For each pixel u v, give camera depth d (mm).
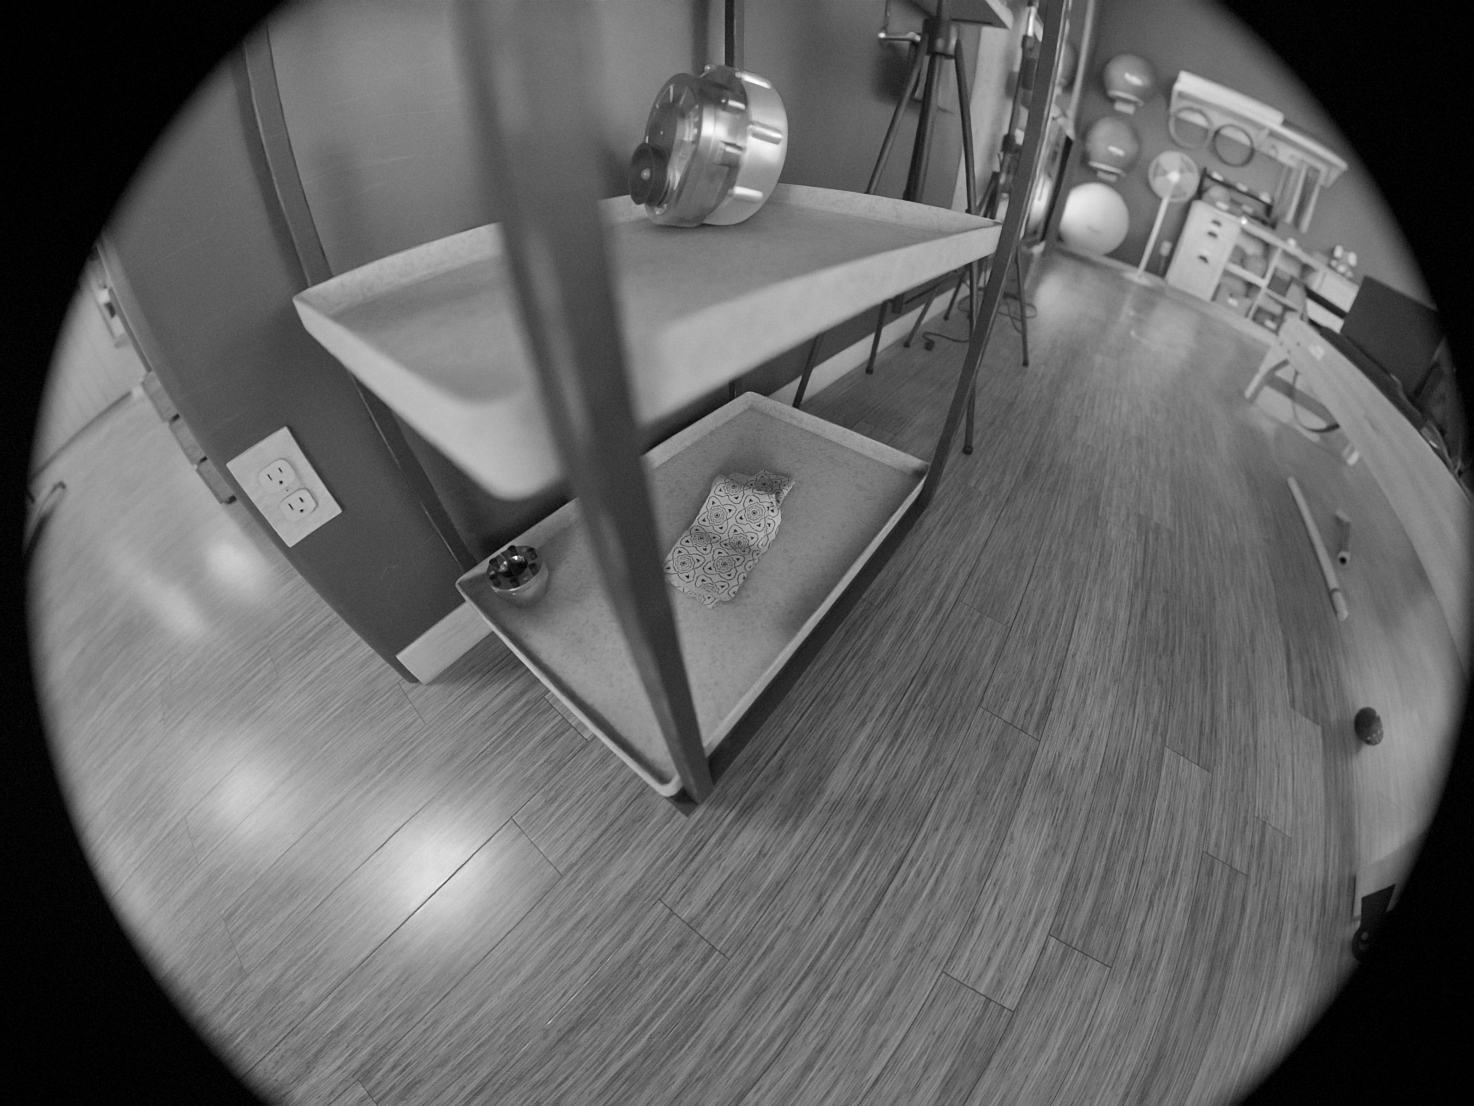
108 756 402
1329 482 1126
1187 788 498
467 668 622
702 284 281
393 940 373
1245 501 974
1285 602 728
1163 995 325
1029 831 485
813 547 628
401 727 551
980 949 400
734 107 321
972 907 432
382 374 153
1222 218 2304
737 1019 362
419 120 287
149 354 200
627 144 467
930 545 814
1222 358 1922
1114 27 2012
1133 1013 320
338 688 580
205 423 265
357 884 406
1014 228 417
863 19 600
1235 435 1251
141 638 581
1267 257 2336
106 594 643
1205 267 2635
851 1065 328
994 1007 356
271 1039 245
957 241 331
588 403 112
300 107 199
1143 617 706
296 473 357
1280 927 333
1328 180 1577
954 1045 333
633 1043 339
